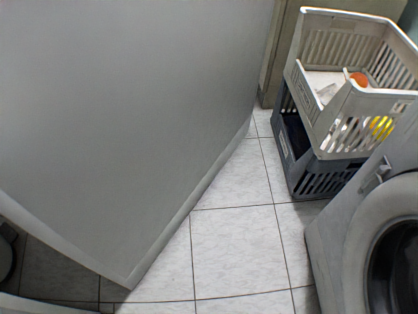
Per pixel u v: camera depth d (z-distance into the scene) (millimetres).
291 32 876
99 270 507
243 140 1101
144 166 487
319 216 743
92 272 780
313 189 892
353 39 904
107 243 489
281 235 880
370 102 540
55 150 278
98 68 280
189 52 433
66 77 246
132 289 755
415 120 365
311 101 732
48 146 266
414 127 369
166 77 411
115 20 264
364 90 515
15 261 760
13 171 235
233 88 712
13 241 769
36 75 213
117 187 436
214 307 744
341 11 741
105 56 280
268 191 974
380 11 797
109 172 396
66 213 342
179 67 430
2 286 713
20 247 799
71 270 776
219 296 763
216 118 708
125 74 325
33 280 742
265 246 857
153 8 305
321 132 689
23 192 258
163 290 765
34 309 401
